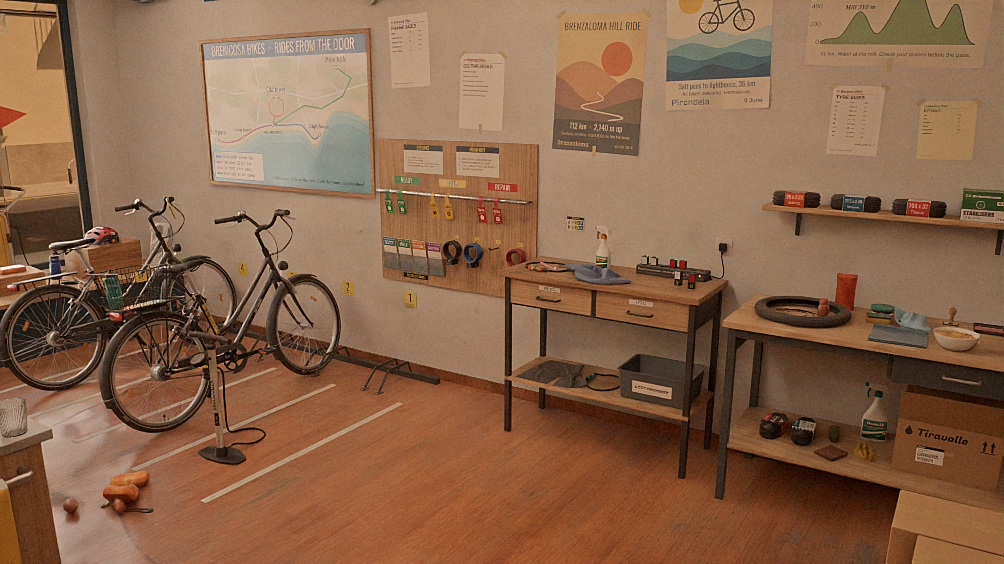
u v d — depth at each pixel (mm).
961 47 3050
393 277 4982
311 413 4418
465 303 4721
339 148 5024
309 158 5194
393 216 4875
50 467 3749
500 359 4661
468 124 4437
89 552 3045
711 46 3596
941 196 3202
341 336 5388
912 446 3075
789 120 3475
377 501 3457
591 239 4156
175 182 6083
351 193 5031
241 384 4859
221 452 3845
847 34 3270
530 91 4174
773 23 3426
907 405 3027
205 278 6121
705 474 3701
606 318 3718
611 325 4197
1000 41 2974
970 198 3019
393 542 3137
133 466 3769
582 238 4185
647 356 3973
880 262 3387
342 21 4798
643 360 3987
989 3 2967
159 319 4111
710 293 3539
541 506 3416
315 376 4991
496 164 4371
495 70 4265
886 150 3281
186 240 6158
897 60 3186
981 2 2981
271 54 5193
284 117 5247
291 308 5619
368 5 4660
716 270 3809
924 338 2996
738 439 3432
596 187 4076
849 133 3346
